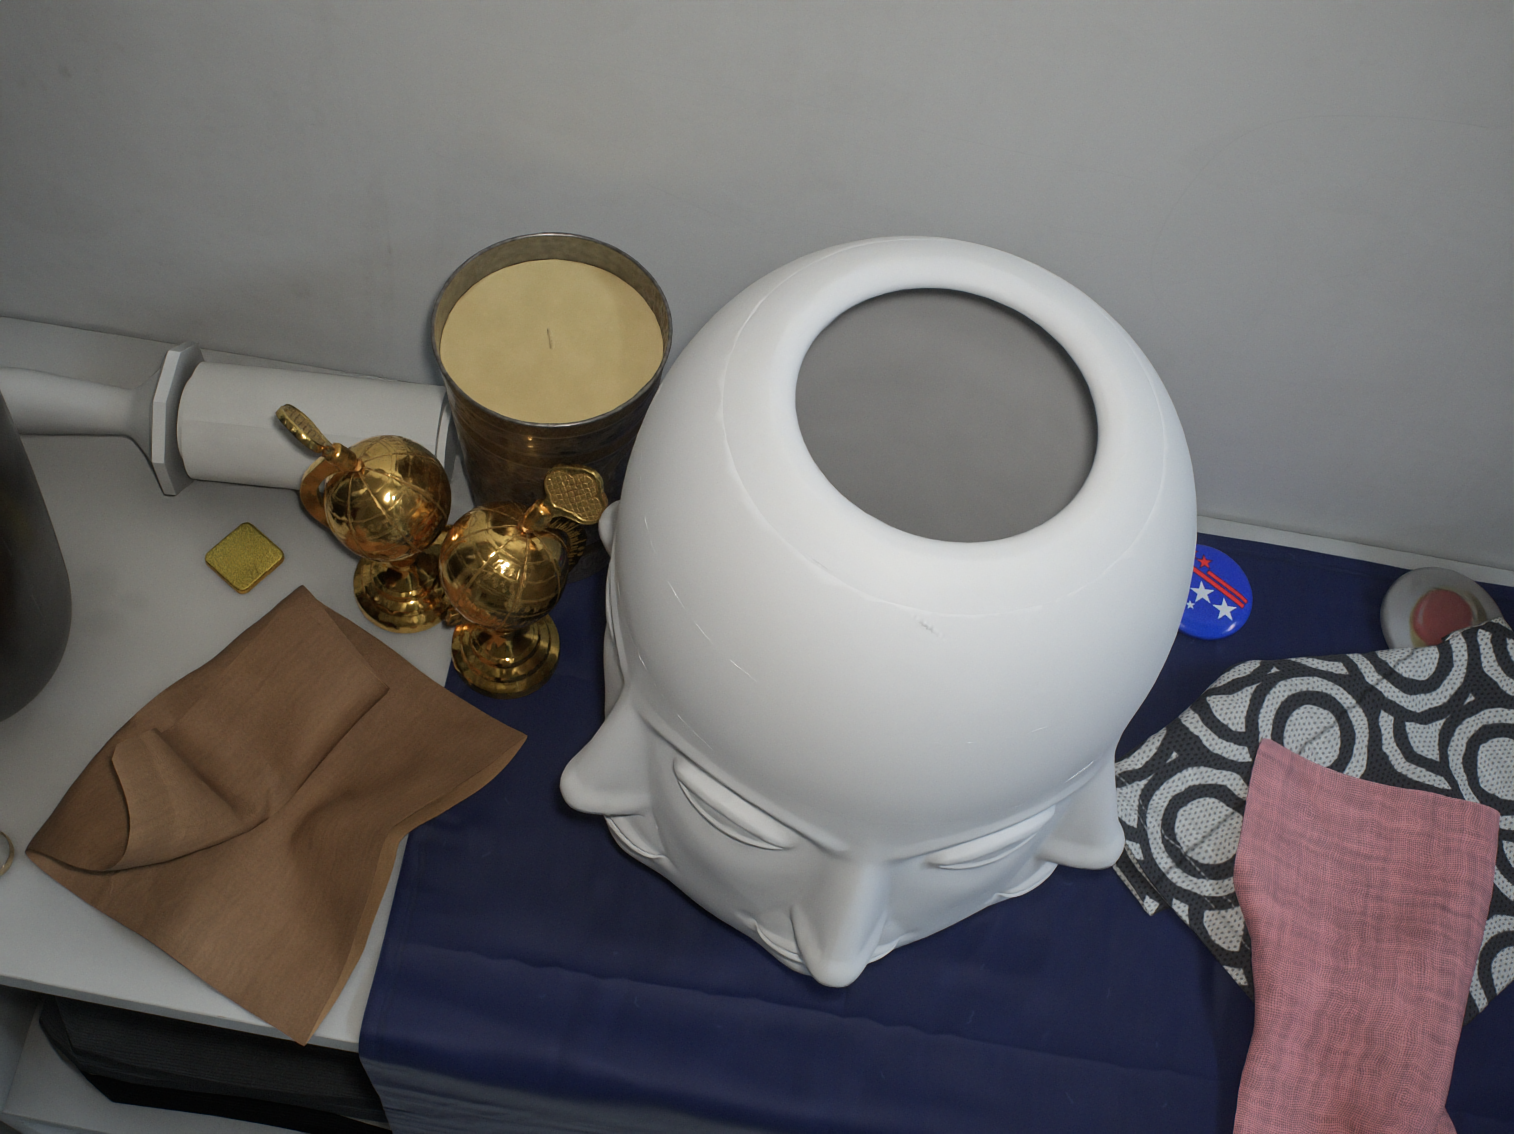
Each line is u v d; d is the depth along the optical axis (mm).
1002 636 394
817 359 516
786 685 409
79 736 636
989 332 497
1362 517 714
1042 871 550
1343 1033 607
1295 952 615
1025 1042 610
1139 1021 617
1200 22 497
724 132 569
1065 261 601
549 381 583
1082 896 639
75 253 681
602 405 580
